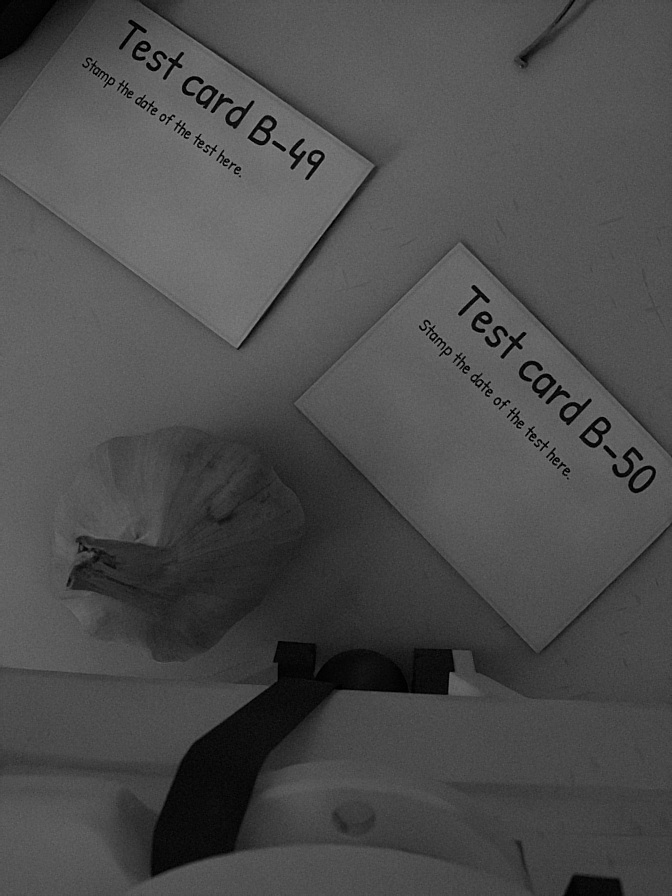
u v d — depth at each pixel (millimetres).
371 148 277
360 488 276
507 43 275
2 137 280
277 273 275
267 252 276
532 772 186
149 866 153
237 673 243
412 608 274
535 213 274
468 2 276
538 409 271
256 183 276
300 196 275
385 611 275
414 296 273
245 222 276
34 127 280
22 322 281
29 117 280
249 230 276
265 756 161
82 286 280
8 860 152
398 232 276
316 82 278
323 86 277
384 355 274
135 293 280
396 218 276
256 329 278
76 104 279
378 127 277
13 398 281
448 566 274
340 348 276
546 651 272
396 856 115
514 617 271
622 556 270
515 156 274
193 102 277
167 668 278
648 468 270
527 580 271
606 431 270
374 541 275
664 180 272
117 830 151
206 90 277
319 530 276
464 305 273
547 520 271
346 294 276
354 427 274
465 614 274
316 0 278
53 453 280
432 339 273
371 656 258
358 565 275
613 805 180
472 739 198
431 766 188
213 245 276
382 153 276
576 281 273
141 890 117
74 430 280
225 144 277
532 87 274
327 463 276
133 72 278
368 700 213
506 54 275
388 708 210
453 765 188
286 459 277
